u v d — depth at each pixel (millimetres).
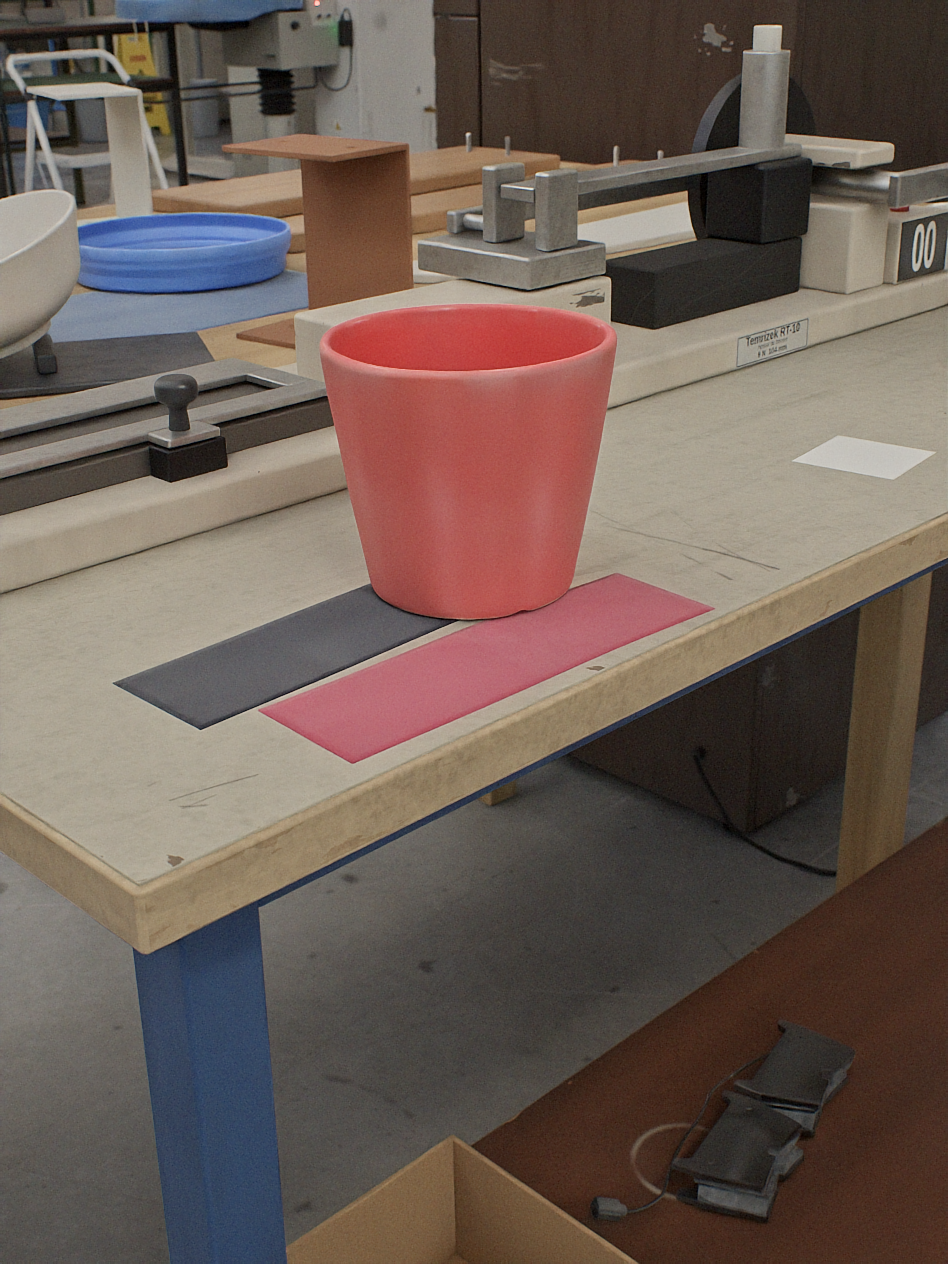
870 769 1724
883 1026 1287
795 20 1689
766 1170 1096
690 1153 1157
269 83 6701
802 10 1689
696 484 721
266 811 458
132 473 666
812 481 722
